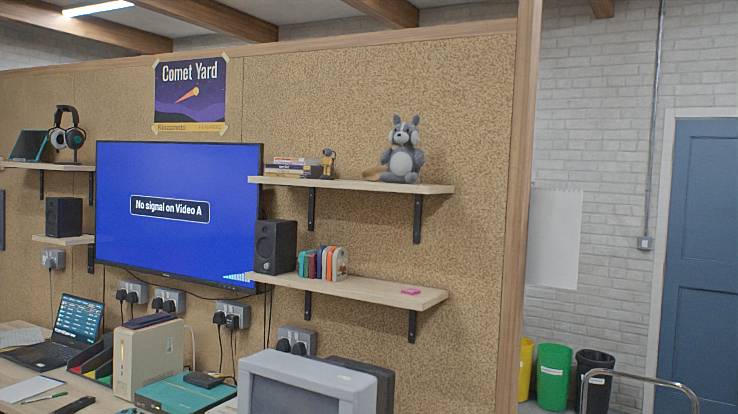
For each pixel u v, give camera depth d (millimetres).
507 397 1588
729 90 3401
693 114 3491
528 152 1575
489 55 1584
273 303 2022
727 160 3431
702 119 3479
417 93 1702
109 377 2024
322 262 1740
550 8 3924
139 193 2242
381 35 1760
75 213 2438
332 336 1893
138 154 2238
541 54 3965
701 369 3536
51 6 4739
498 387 1601
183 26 5338
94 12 4966
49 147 2719
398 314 1760
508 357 1583
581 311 3881
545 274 1624
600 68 3769
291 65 1946
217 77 2127
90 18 5059
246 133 2063
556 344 3906
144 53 5678
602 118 3774
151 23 5275
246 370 1437
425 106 1690
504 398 1593
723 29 3407
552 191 1607
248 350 2091
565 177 3907
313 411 1340
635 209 3687
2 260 2978
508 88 1559
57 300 2725
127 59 2398
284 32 5141
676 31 3535
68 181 2647
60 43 5381
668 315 3609
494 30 1574
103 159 2355
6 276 2962
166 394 1870
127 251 2292
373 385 1355
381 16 3936
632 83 3673
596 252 3819
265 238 1784
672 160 3563
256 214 1928
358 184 1577
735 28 3376
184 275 2123
